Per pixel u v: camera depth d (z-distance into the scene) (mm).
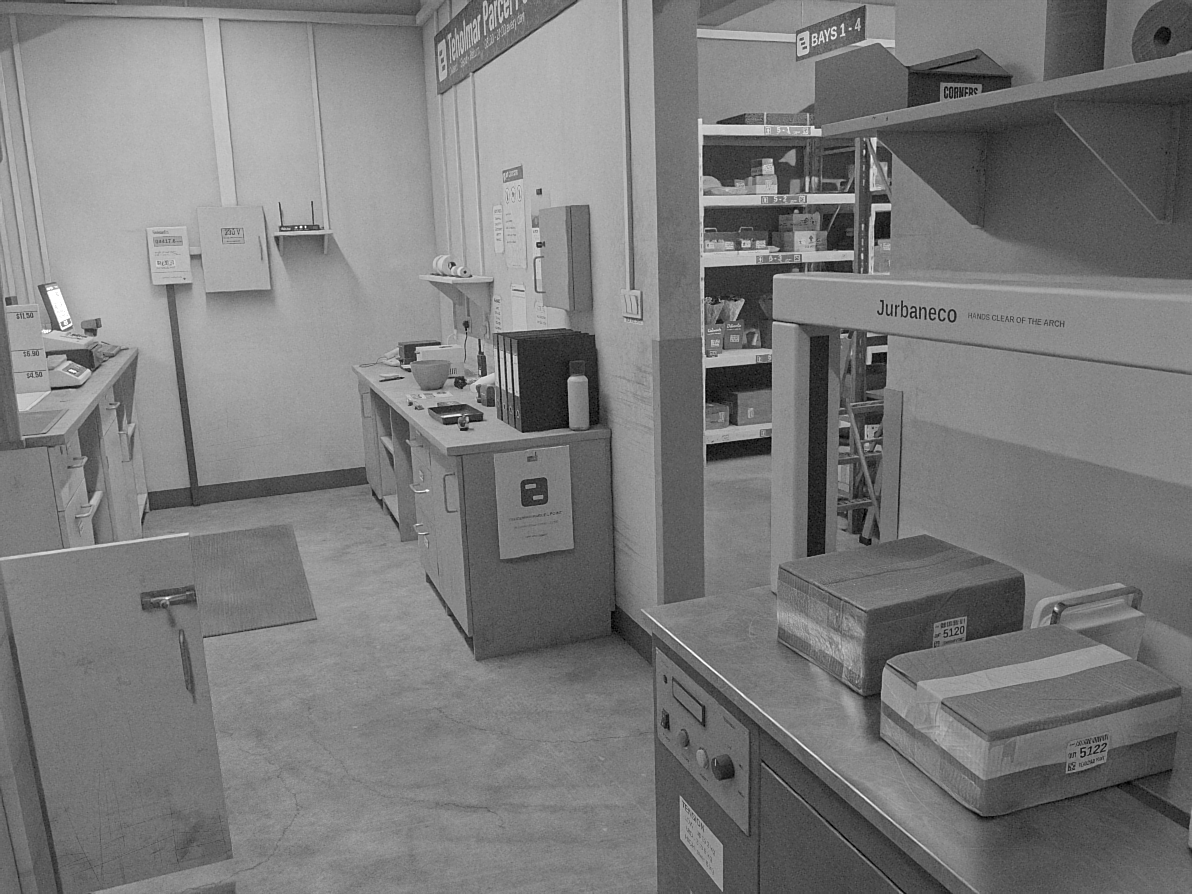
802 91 6251
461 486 3103
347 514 5053
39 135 4730
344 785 2507
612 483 3307
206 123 5001
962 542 1705
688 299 2830
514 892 2070
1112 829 981
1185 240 1240
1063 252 1429
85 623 1924
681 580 2999
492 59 4099
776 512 1631
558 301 3368
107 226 4920
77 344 4002
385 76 5286
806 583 1384
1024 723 996
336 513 5079
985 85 1430
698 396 2899
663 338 2824
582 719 2815
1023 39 1451
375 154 5346
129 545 1930
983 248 1581
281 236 5095
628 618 3302
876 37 6379
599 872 2127
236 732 2801
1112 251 1348
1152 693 1046
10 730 1755
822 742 1179
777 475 1615
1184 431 1273
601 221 3141
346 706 2942
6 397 2553
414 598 3824
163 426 5202
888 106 1425
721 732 1409
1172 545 1308
